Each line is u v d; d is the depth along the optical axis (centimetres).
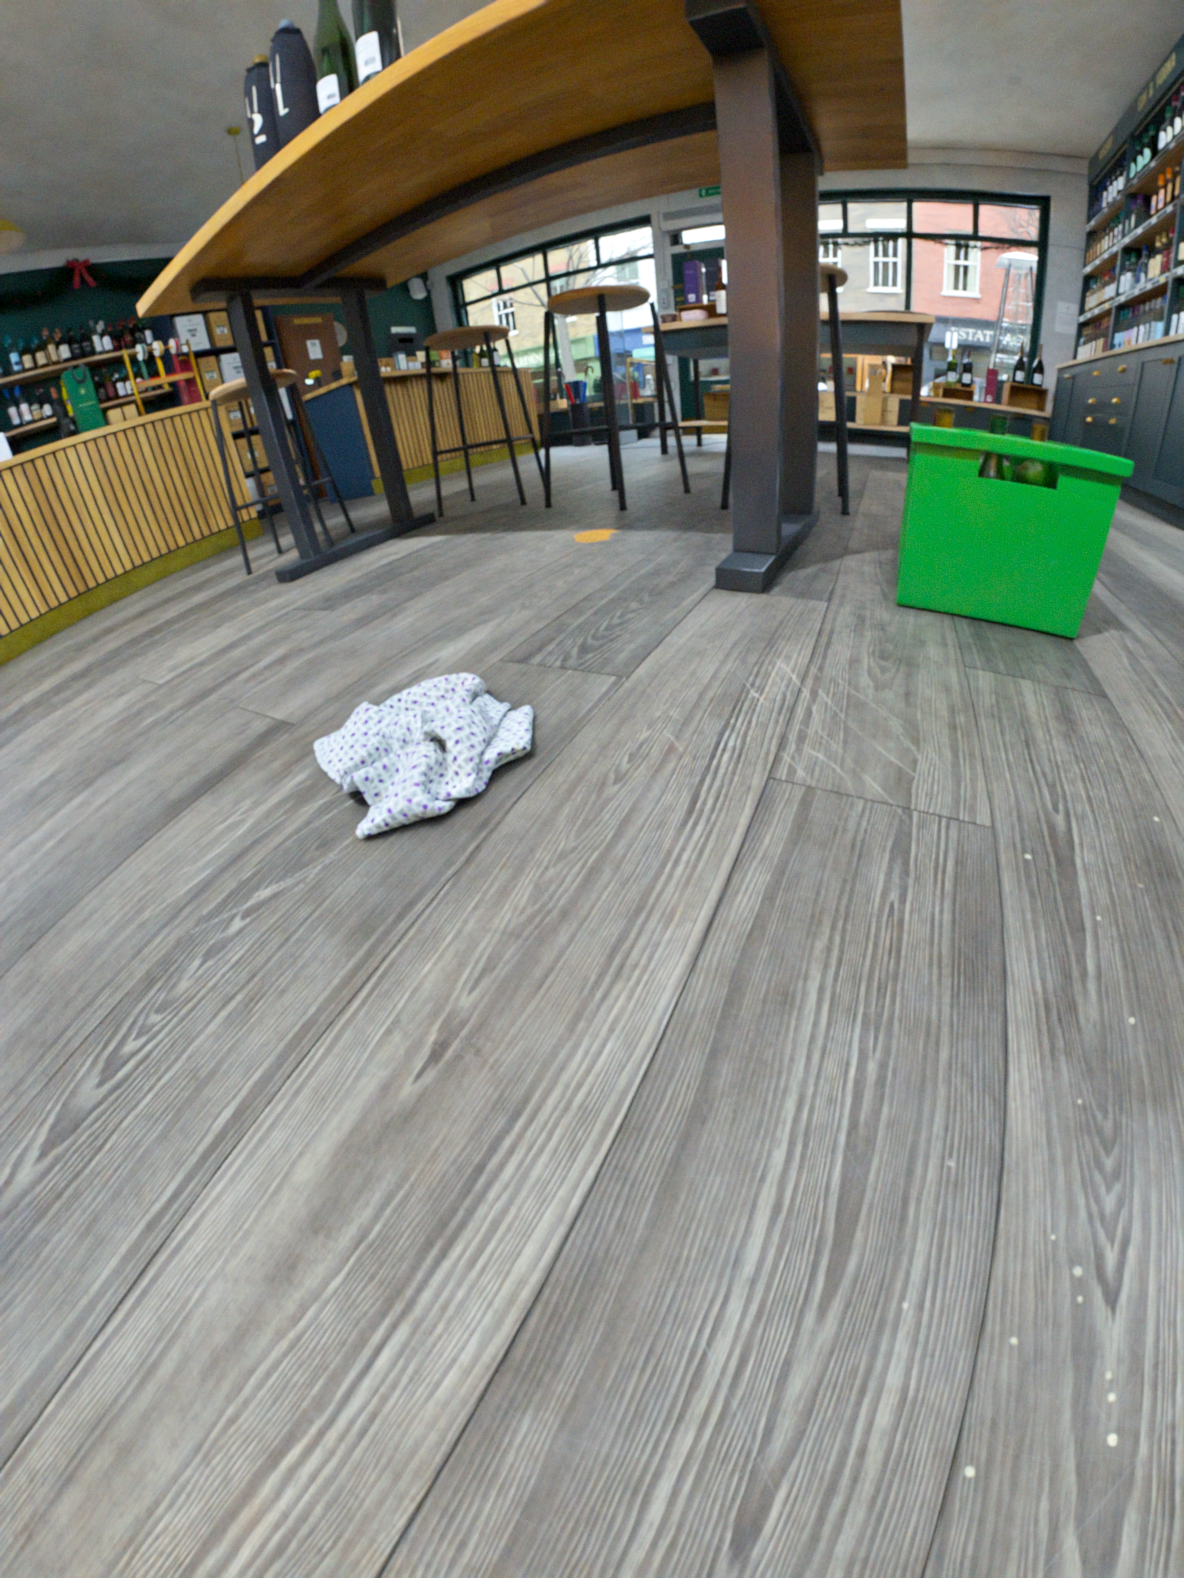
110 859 40.6
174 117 116.1
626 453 349.3
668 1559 7.9
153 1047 25.3
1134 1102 19.1
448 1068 25.7
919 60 145.0
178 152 144.2
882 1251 16.9
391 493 154.8
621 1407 12.9
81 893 36.8
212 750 55.9
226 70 101.7
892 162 63.3
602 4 26.9
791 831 38.2
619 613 75.5
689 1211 19.5
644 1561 7.9
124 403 271.8
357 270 102.8
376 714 51.3
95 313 221.3
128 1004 27.7
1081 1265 14.1
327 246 82.0
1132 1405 8.7
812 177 63.0
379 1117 23.3
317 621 92.2
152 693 76.4
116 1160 19.0
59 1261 13.5
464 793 42.3
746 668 58.9
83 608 186.5
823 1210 18.8
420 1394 12.9
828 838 37.3
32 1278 12.2
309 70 38.0
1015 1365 11.7
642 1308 16.2
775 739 47.5
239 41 87.9
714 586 82.9
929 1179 19.0
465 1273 17.4
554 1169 21.4
